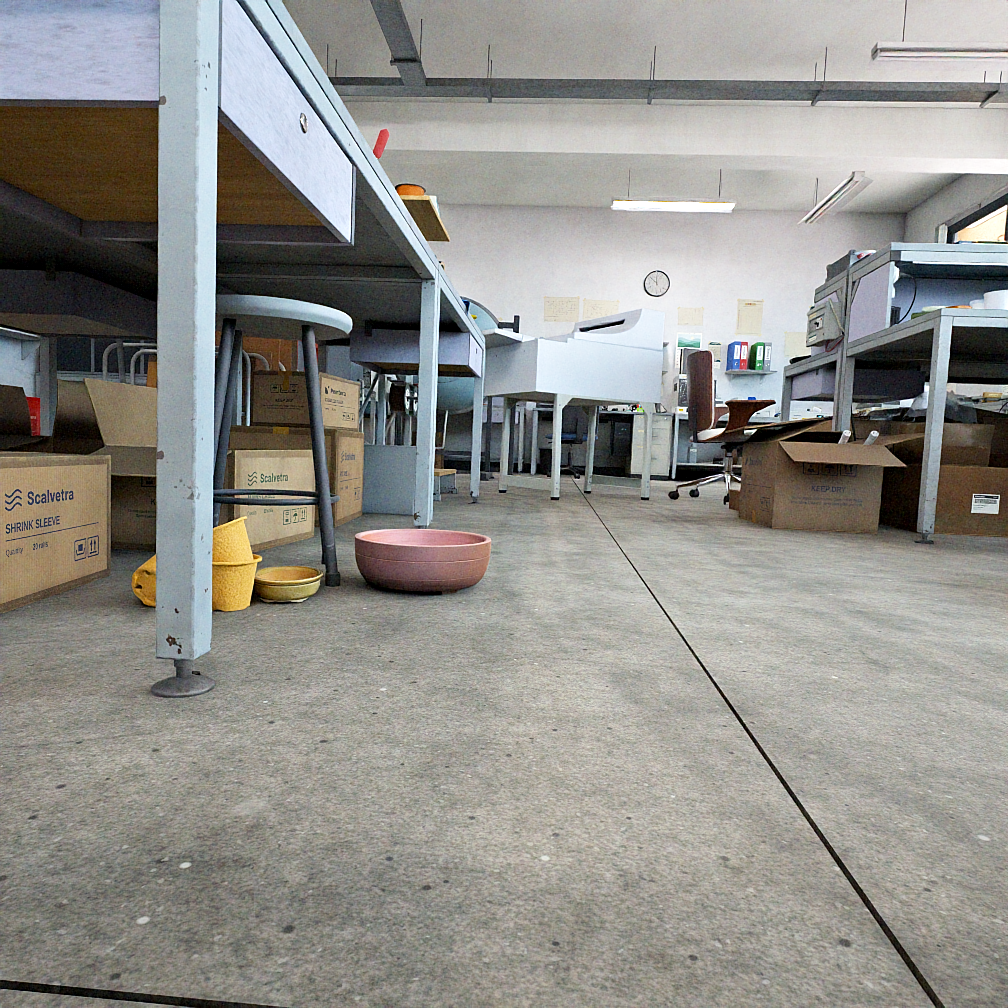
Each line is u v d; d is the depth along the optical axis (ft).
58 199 3.579
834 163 19.642
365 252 6.003
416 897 1.328
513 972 1.148
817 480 8.909
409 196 10.953
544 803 1.704
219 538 3.407
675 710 2.371
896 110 19.013
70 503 3.761
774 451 9.019
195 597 2.303
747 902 1.356
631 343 13.272
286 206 3.537
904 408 11.147
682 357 26.909
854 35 15.925
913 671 2.944
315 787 1.735
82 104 2.369
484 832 1.564
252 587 3.575
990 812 1.755
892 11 15.030
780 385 27.666
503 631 3.311
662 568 5.395
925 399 20.586
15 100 2.361
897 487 9.892
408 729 2.116
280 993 1.083
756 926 1.287
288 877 1.372
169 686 2.320
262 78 2.670
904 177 23.593
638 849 1.522
